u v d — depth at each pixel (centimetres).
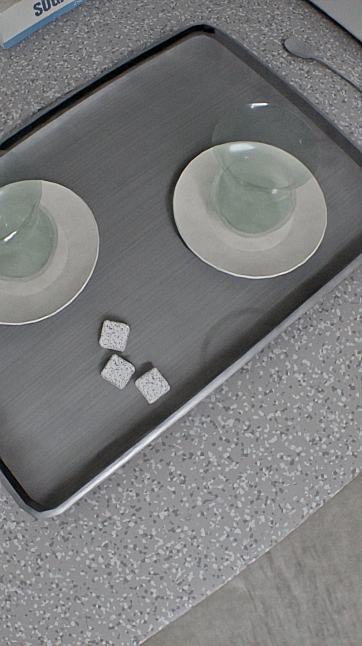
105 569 33.0
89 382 35.2
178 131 39.2
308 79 40.9
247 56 39.4
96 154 38.8
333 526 120.2
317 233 35.9
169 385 35.1
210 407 35.2
